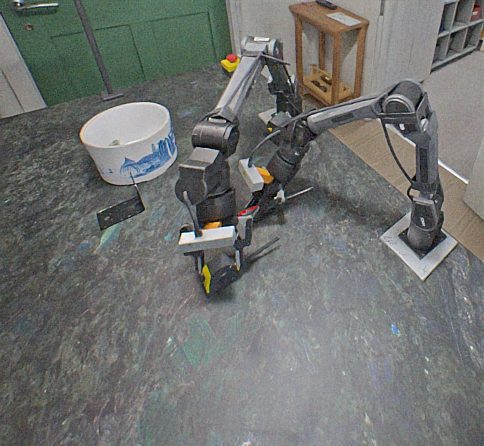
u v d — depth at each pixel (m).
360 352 0.635
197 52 2.036
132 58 1.798
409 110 0.619
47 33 1.501
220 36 2.084
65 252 0.731
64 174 0.901
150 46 1.825
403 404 0.579
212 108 1.207
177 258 0.746
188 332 0.632
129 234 0.780
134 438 0.512
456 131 2.607
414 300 0.726
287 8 2.345
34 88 1.541
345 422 0.552
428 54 2.943
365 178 1.005
